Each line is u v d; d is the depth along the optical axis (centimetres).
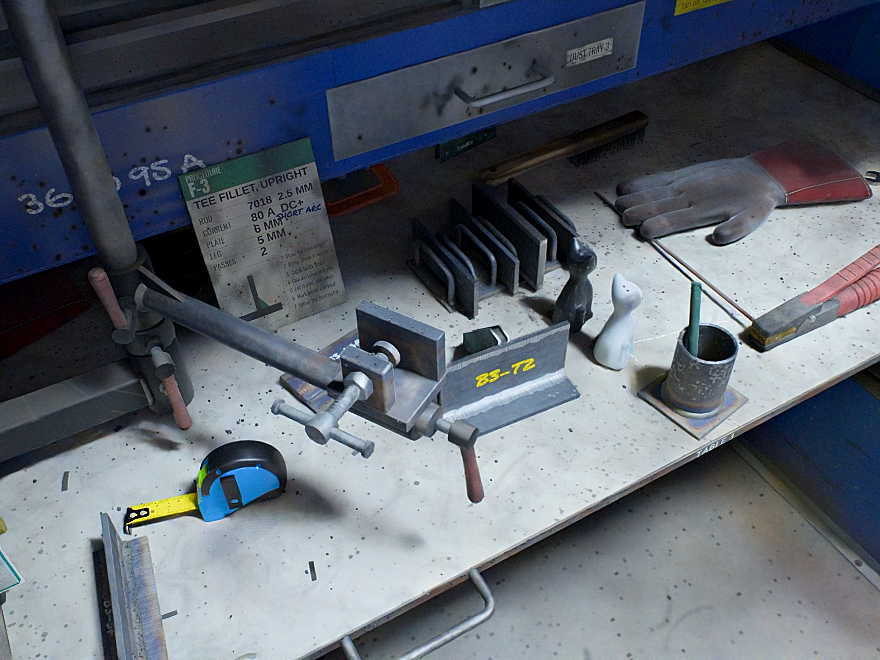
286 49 86.3
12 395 93.0
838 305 96.8
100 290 68.6
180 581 76.6
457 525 80.2
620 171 122.0
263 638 72.6
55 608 74.9
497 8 94.1
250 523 80.8
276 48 86.4
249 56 85.2
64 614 74.5
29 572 77.5
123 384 82.7
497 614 170.7
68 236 85.2
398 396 63.8
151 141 83.4
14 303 99.3
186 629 73.3
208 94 83.3
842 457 172.2
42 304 99.2
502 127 131.1
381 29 90.3
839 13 124.9
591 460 85.4
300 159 92.4
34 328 97.2
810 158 117.9
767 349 95.1
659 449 86.2
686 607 171.1
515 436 87.7
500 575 176.9
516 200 111.7
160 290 75.1
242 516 81.4
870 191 114.0
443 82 96.2
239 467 76.7
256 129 88.4
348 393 60.0
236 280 94.7
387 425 66.0
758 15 116.3
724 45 116.6
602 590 174.0
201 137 85.8
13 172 78.5
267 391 92.8
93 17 79.1
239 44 83.5
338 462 85.8
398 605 74.6
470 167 123.4
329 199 118.3
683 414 88.5
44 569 77.7
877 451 163.2
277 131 89.8
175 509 80.4
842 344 96.4
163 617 74.0
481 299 102.5
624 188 115.8
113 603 69.0
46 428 81.0
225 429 89.1
